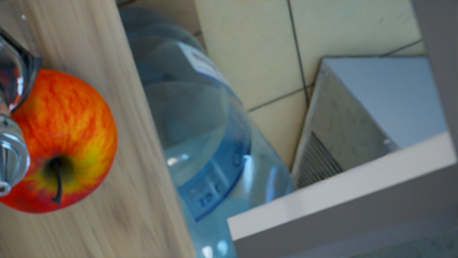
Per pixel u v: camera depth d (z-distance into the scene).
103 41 0.531
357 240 0.113
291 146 1.826
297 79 1.740
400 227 0.106
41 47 0.518
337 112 1.679
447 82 0.079
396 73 1.729
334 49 1.735
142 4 1.418
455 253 1.420
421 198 0.101
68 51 0.526
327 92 1.703
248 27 1.634
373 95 1.644
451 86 0.079
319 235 0.119
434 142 0.098
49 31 0.514
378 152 1.577
